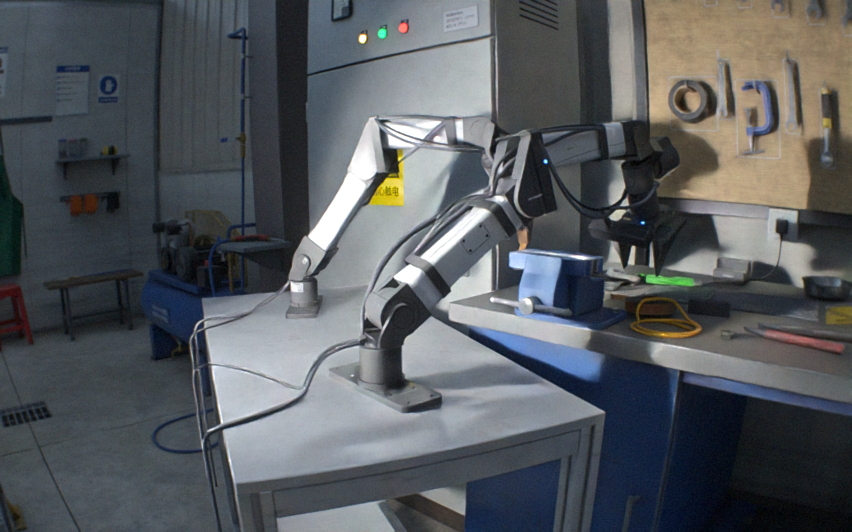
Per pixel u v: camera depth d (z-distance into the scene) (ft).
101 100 13.594
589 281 3.439
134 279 15.100
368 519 4.720
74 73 12.868
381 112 5.579
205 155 12.924
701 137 4.775
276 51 8.034
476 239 2.808
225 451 5.018
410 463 2.125
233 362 3.179
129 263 14.936
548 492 3.797
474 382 2.884
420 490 2.171
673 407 3.087
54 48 12.304
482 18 4.569
